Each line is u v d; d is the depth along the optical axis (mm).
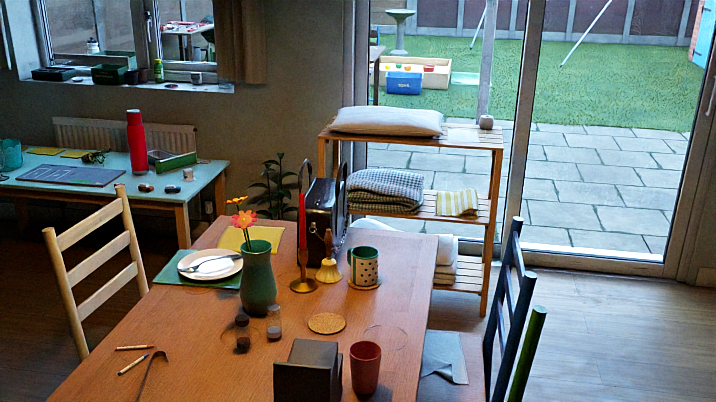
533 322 1500
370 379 1416
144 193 3024
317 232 1919
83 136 3674
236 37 3238
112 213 2135
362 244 2135
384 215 2996
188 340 1615
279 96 3449
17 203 3758
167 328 1663
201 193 3757
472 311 3151
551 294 3314
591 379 2677
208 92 3513
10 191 3166
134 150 3203
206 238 2158
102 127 3626
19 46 3667
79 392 1426
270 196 3444
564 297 3288
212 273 1908
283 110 3475
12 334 2908
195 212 3727
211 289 1849
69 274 1933
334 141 3255
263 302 1698
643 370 2739
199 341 1612
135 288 3302
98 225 2068
